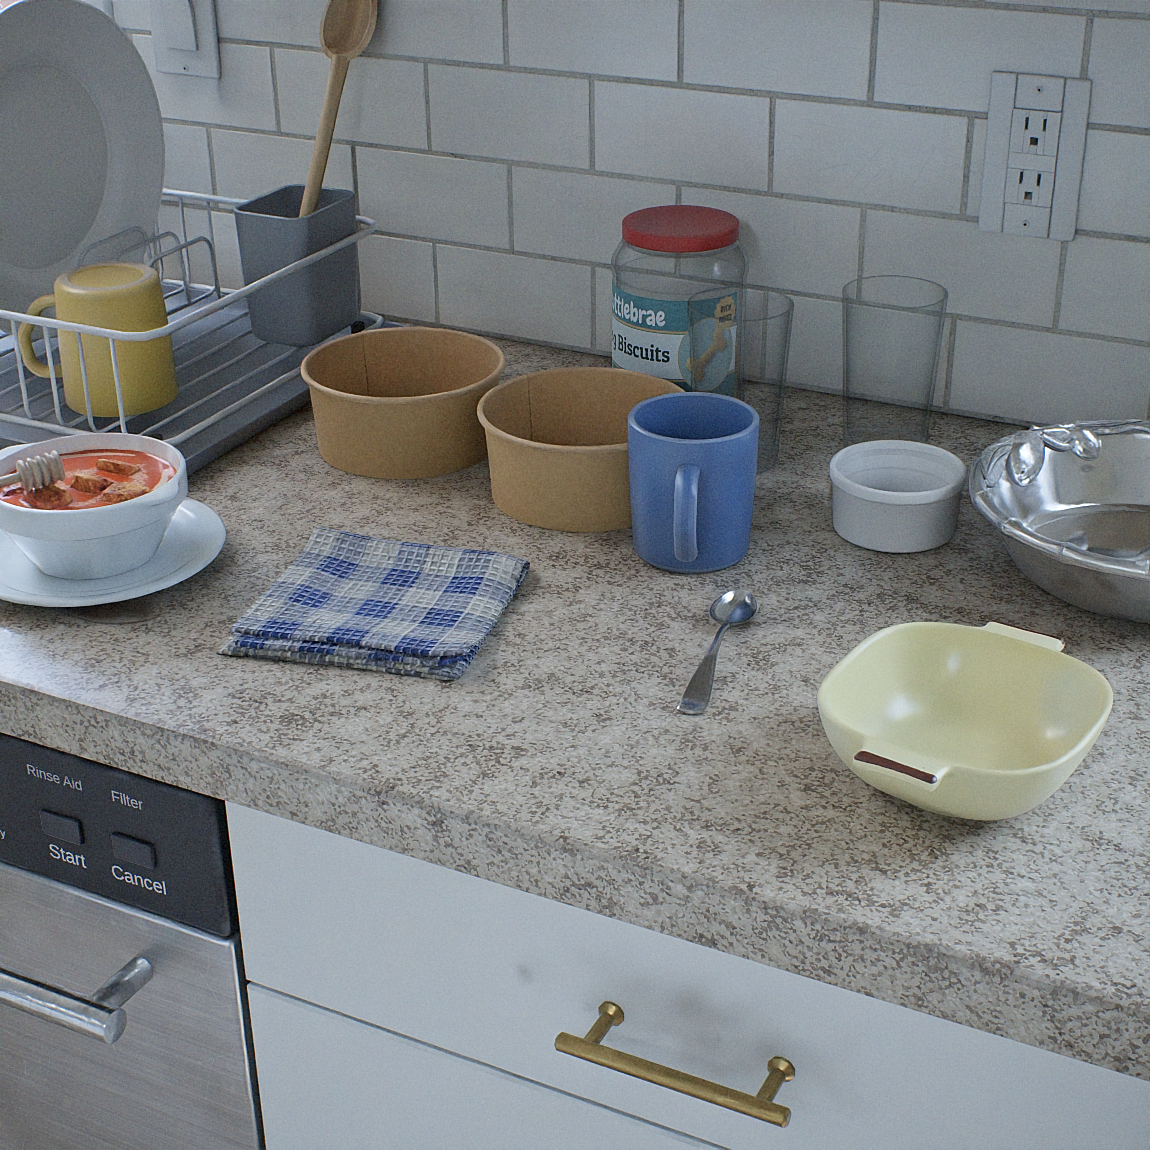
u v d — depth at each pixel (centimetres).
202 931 110.3
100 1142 124.6
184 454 136.0
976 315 137.9
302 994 108.6
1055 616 113.3
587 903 93.7
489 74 148.1
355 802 98.4
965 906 87.8
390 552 119.1
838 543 122.6
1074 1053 83.8
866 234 139.2
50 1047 122.5
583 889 93.5
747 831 93.5
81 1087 122.8
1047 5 126.3
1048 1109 86.9
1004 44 128.7
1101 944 85.2
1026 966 83.8
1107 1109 85.4
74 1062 122.0
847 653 109.5
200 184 166.1
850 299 142.2
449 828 96.0
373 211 158.8
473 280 157.1
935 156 134.3
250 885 106.7
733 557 118.9
